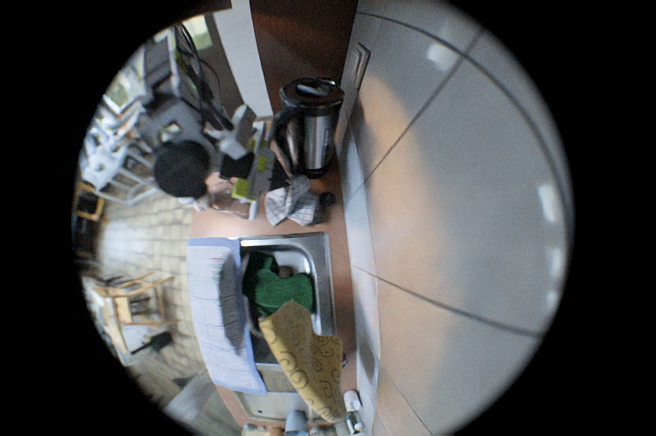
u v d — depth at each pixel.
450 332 0.072
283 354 0.132
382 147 0.182
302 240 0.389
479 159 0.057
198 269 0.332
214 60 0.672
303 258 0.517
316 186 0.435
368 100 0.194
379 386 0.163
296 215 0.380
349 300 0.362
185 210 1.203
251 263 0.488
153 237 1.065
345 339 0.332
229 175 0.187
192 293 0.306
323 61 0.252
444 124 0.078
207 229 0.368
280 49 0.203
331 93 0.203
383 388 0.148
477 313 0.054
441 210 0.098
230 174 0.188
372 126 0.200
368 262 0.266
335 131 0.284
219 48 0.566
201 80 0.093
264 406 0.223
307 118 0.215
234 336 0.314
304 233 0.392
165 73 0.055
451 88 0.058
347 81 0.270
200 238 0.352
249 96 1.171
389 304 0.182
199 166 0.103
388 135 0.162
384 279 0.202
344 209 0.424
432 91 0.076
